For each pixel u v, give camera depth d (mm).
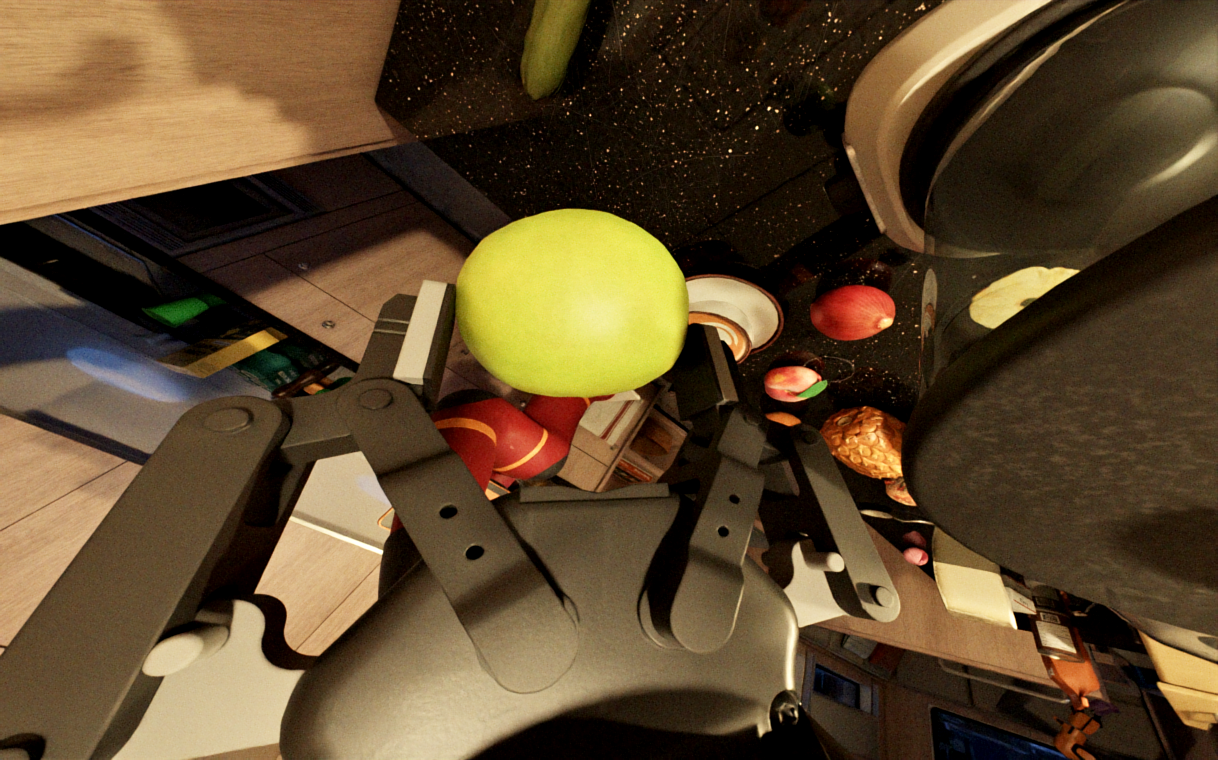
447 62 344
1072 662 901
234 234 1088
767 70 277
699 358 116
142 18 223
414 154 1397
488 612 52
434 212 1542
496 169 418
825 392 540
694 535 72
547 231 89
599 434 1648
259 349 1112
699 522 74
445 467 63
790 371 496
